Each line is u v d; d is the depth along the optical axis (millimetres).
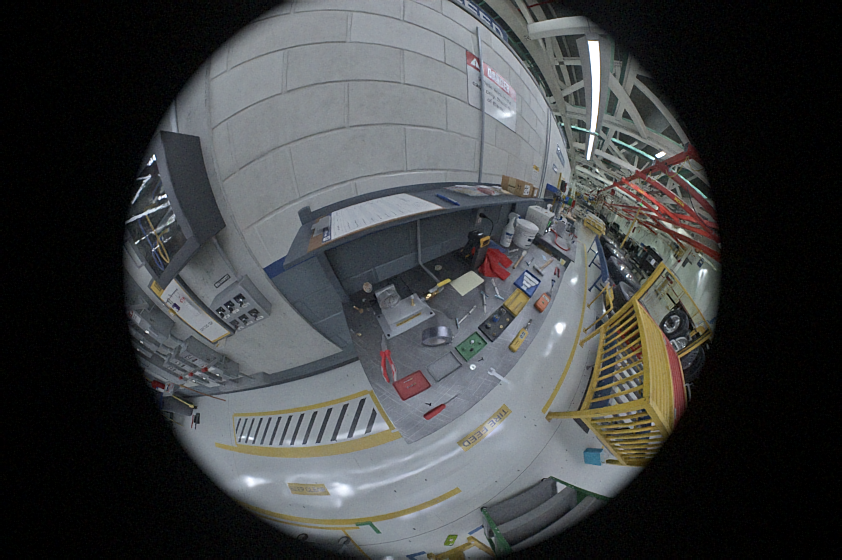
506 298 618
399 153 407
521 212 1232
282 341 493
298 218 342
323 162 290
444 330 426
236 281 216
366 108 233
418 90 240
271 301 376
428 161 482
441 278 736
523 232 869
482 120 412
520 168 808
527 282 665
